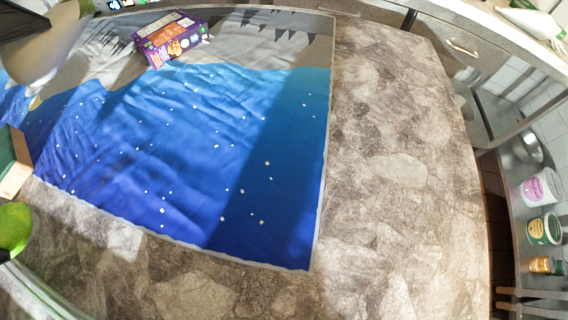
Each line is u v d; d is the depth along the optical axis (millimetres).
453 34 518
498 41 462
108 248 184
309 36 362
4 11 85
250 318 166
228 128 261
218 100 282
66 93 298
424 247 199
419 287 178
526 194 806
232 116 270
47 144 242
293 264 192
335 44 355
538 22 350
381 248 200
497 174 1127
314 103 284
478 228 206
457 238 201
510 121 1126
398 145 259
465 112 1104
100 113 272
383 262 193
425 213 217
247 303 173
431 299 171
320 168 240
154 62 301
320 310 172
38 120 266
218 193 223
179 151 245
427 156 253
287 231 207
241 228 207
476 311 157
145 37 308
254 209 217
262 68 314
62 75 327
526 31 414
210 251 194
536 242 671
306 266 191
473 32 480
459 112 297
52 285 150
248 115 271
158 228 201
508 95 1207
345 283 184
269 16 397
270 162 242
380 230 209
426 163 248
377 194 228
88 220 196
